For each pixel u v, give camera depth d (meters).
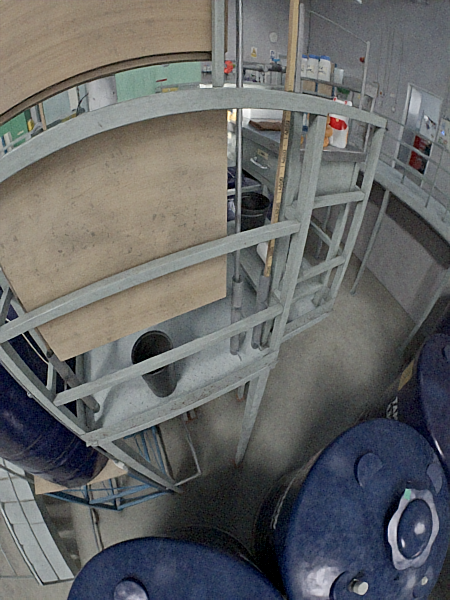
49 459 0.915
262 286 0.916
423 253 4.159
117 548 1.036
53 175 0.341
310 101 0.446
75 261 0.471
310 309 1.432
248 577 0.970
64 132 0.282
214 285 0.735
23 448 0.743
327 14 3.832
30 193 0.330
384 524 0.920
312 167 0.572
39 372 0.814
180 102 0.352
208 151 0.477
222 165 0.512
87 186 0.395
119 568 0.907
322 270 1.107
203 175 0.507
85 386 0.695
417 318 4.682
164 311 0.701
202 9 0.274
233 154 1.138
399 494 1.026
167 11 0.256
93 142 0.352
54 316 0.476
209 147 0.472
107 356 1.203
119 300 0.598
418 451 1.263
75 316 0.552
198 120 0.424
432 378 1.714
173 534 1.389
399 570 0.611
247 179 2.911
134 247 0.533
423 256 4.177
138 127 0.379
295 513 1.258
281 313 0.957
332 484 1.292
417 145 4.098
